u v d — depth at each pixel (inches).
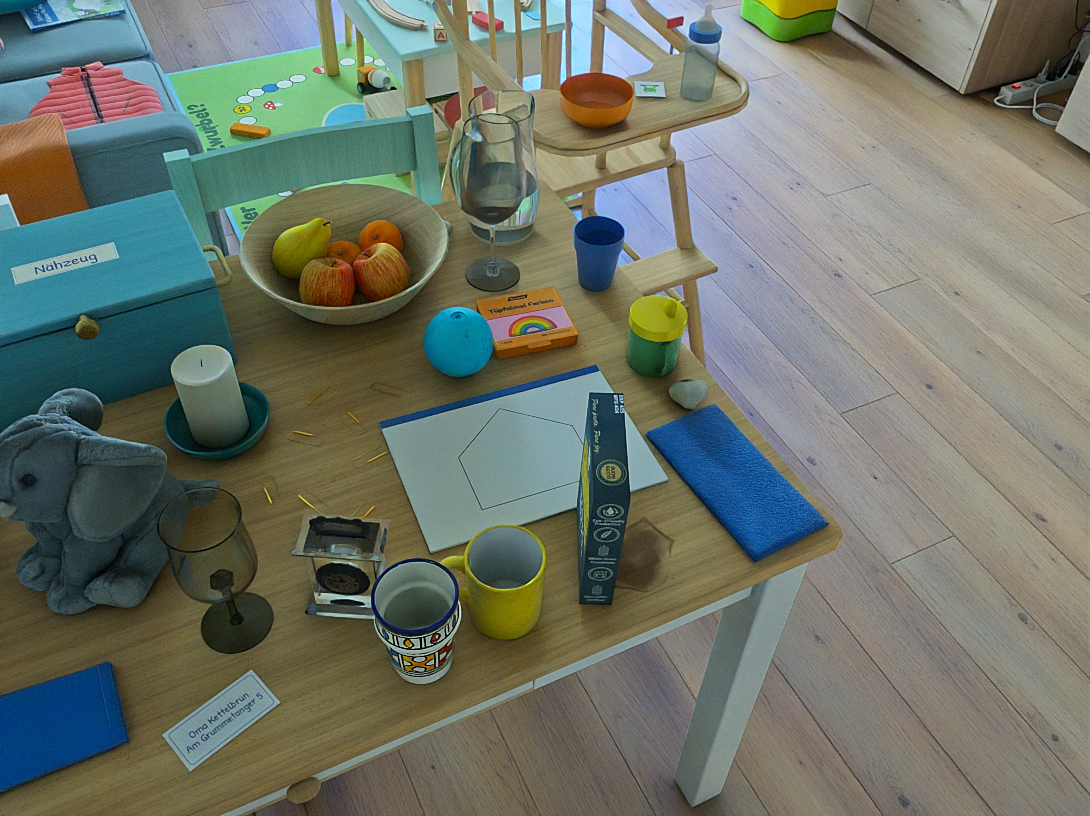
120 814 35.29
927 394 93.53
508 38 100.83
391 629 35.67
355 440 47.92
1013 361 97.10
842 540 81.38
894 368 95.88
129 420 48.38
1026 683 72.85
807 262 107.07
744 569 43.40
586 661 45.24
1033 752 69.16
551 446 47.76
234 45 137.12
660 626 46.30
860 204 115.01
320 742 37.36
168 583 42.01
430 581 38.47
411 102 101.66
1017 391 94.19
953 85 132.41
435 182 63.46
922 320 100.97
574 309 55.14
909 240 110.42
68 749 36.47
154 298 46.34
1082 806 66.61
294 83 129.89
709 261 84.32
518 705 70.44
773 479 46.80
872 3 141.06
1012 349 98.33
